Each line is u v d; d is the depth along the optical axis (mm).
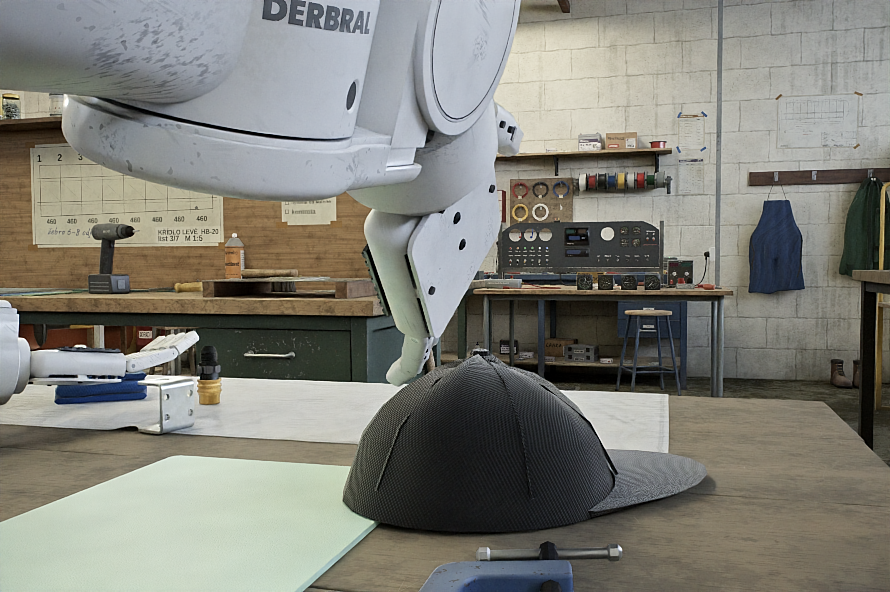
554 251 5168
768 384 6453
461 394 500
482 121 324
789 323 6674
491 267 7301
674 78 6817
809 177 6564
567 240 5135
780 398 5794
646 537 470
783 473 611
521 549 414
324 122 221
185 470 611
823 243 6578
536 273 6914
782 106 6608
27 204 3273
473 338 7376
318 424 797
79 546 448
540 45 7093
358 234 2910
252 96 205
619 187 6828
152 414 856
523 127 7166
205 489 560
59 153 3221
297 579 400
